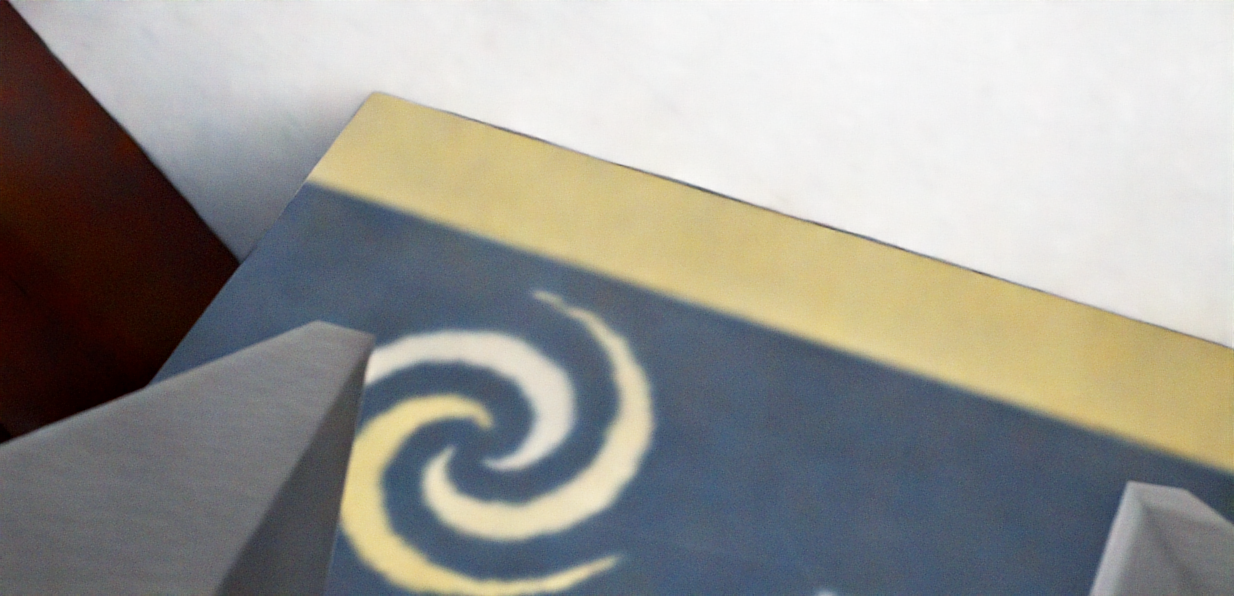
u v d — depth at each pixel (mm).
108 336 346
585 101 307
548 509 285
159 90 340
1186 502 86
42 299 342
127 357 347
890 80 285
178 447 75
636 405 292
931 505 281
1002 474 282
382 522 287
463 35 309
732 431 289
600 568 281
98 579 68
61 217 343
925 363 291
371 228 310
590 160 312
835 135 293
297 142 335
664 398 292
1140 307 290
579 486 287
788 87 292
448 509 287
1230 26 261
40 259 342
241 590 72
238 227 352
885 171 294
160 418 77
